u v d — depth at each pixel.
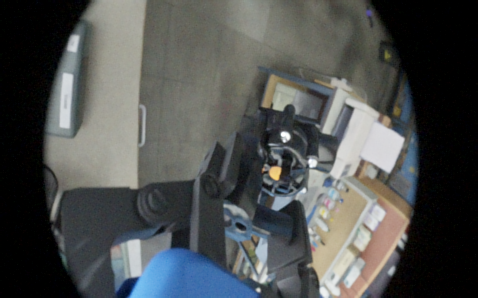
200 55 1.224
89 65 0.273
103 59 0.282
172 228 0.065
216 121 1.517
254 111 1.685
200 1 1.072
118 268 1.006
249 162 0.117
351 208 1.331
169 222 0.056
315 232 1.549
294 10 1.437
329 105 0.929
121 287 0.052
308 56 1.742
